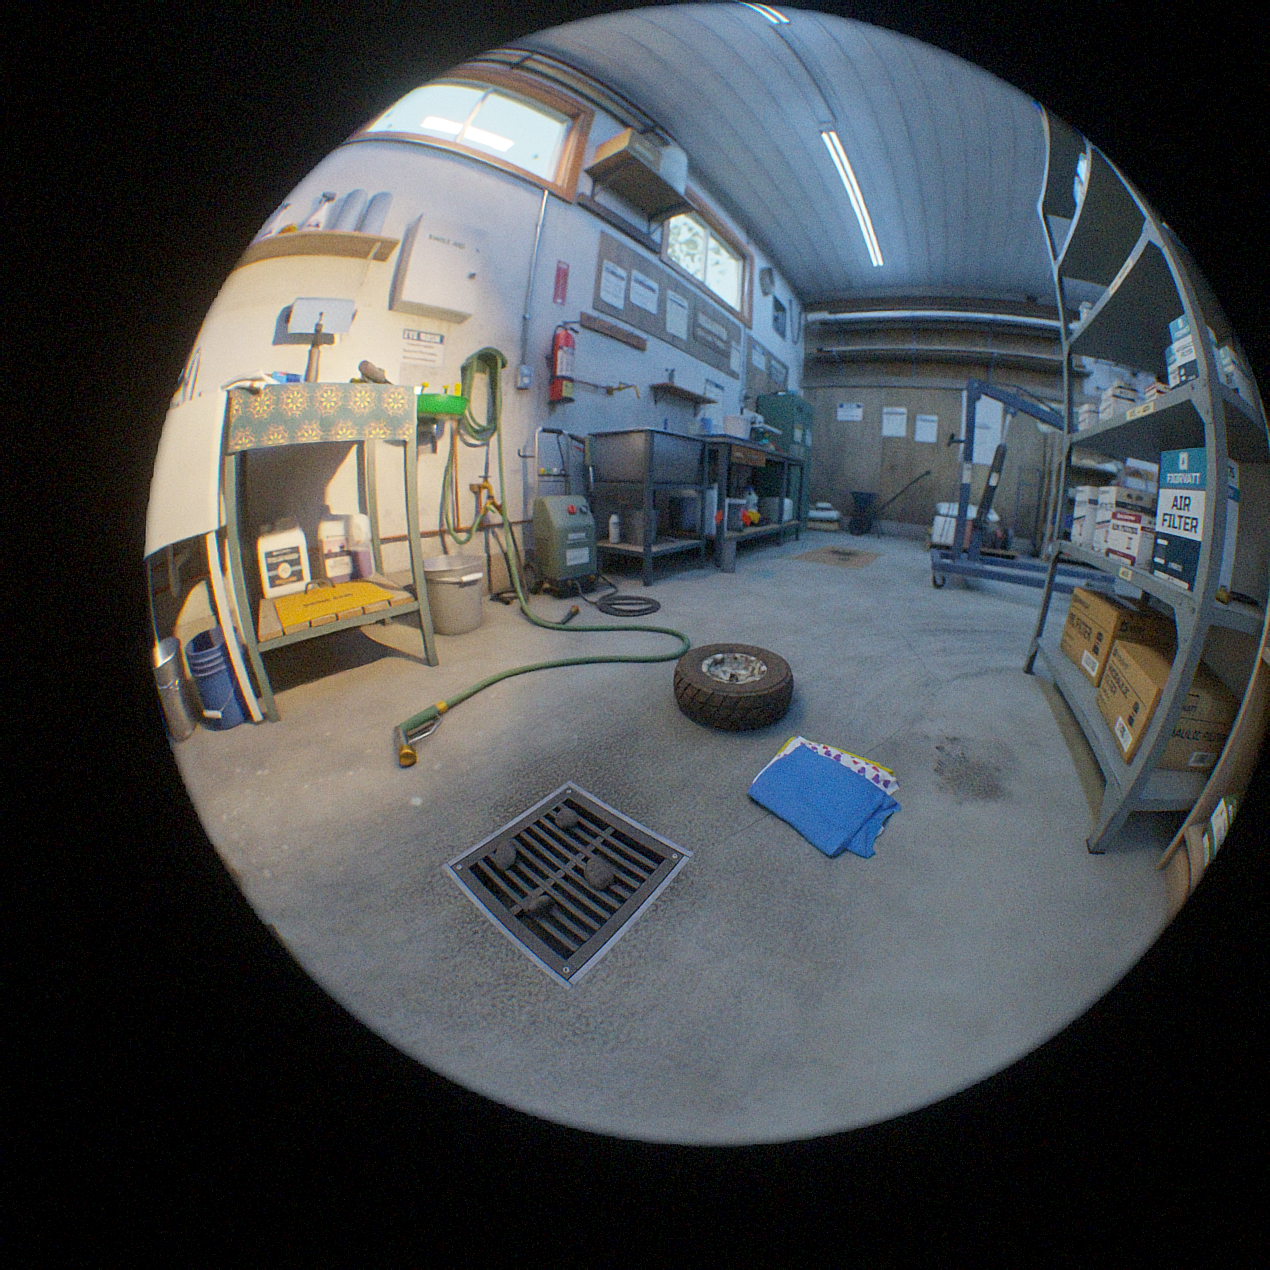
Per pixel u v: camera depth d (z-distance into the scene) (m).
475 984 0.269
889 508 5.181
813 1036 0.253
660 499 3.052
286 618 0.685
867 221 2.971
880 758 0.797
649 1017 0.282
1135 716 0.486
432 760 0.677
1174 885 0.188
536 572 1.824
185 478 0.307
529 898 0.433
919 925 0.397
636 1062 0.214
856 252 3.751
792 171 2.465
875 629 1.611
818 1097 0.153
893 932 0.394
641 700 1.016
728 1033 0.265
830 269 4.264
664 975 0.346
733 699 0.875
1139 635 0.689
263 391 0.480
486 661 1.149
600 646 1.337
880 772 0.712
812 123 1.784
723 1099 0.163
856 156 2.107
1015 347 3.853
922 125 1.483
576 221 1.775
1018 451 4.157
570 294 1.922
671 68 1.201
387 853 0.424
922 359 4.458
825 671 1.224
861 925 0.414
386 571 1.386
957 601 2.078
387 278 1.047
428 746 0.716
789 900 0.468
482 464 1.727
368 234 0.772
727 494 3.878
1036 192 1.699
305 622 0.702
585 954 0.361
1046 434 3.914
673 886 0.490
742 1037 0.259
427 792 0.588
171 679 0.268
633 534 2.282
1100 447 0.877
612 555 2.641
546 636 1.387
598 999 0.298
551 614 1.619
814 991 0.320
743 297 3.757
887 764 0.776
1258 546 0.296
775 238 3.682
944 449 4.650
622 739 0.846
